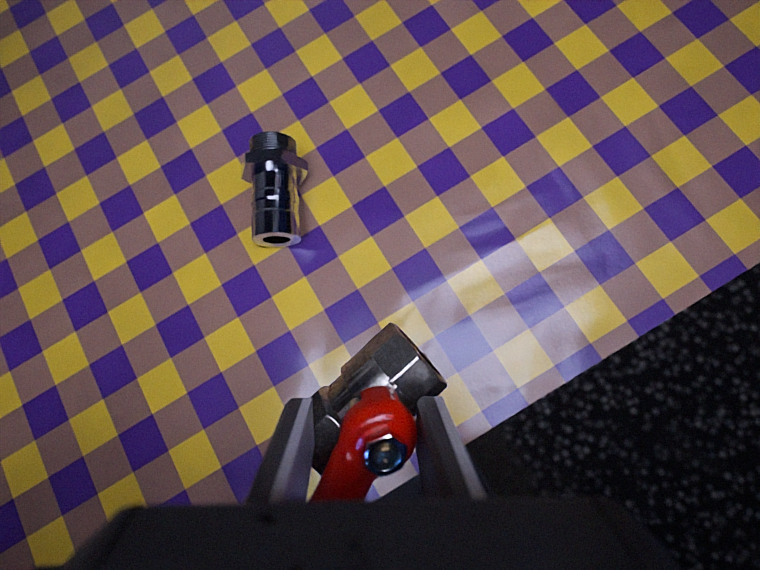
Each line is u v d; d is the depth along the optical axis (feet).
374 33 1.136
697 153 0.983
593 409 3.329
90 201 1.121
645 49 1.048
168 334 1.026
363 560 0.203
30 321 1.070
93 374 1.025
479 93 1.070
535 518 0.227
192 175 1.106
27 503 0.979
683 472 3.180
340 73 1.122
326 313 0.997
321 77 1.126
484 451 3.349
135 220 1.097
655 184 0.979
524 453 3.317
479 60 1.088
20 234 1.123
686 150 0.987
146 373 1.012
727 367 3.292
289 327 0.999
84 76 1.205
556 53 1.070
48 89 1.208
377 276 1.002
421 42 1.116
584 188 0.994
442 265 0.991
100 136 1.159
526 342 0.938
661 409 3.280
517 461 3.310
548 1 1.102
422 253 1.002
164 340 1.024
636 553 0.207
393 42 1.125
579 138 1.019
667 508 3.144
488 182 1.020
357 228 1.031
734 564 3.032
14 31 1.264
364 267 1.010
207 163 1.109
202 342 1.013
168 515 0.227
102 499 0.963
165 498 0.950
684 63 1.030
